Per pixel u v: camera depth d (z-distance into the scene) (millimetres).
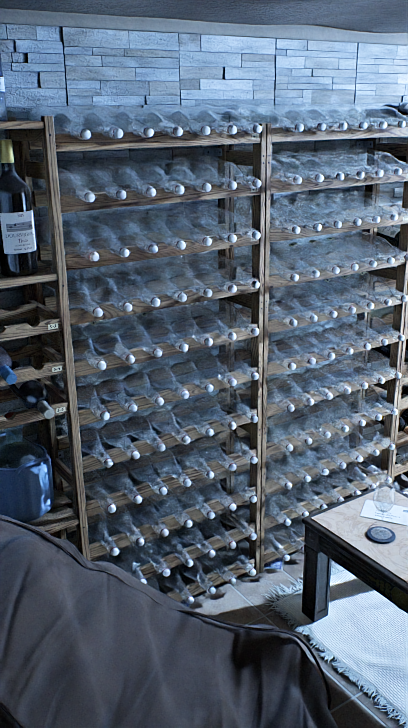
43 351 2084
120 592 1816
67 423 2104
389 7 2082
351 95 2661
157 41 2165
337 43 2553
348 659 2281
